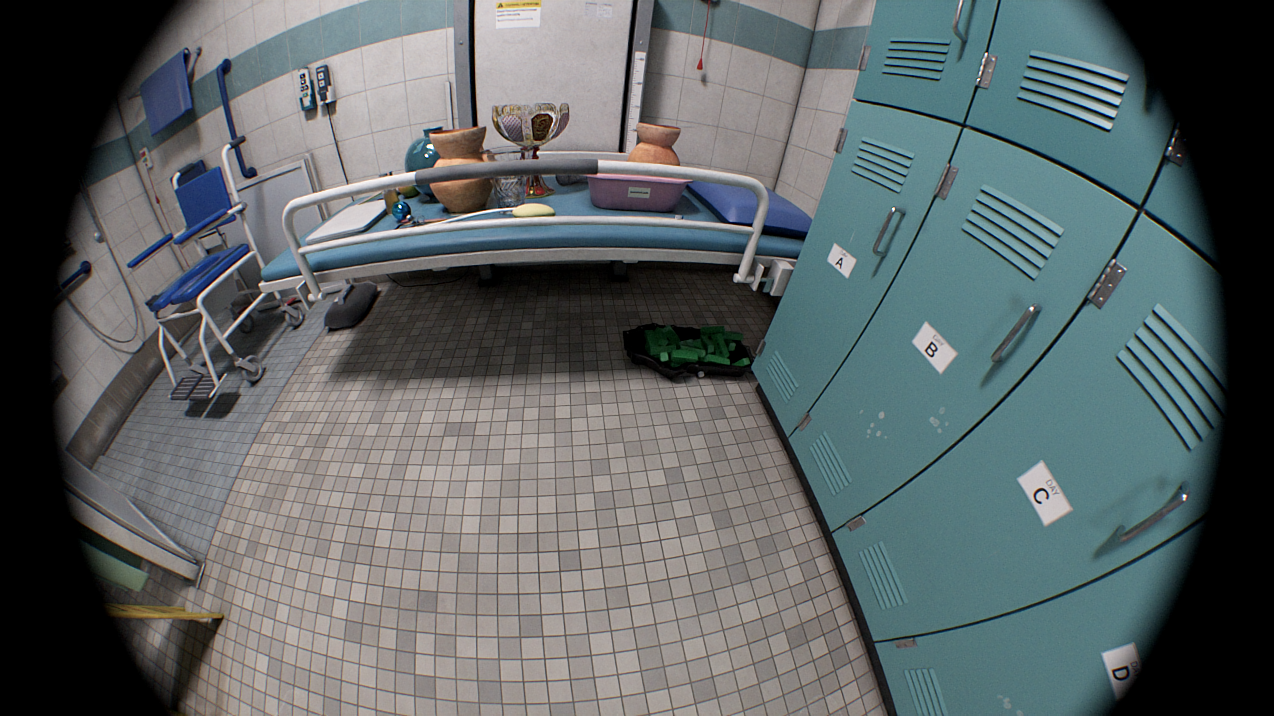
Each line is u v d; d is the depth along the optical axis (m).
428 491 0.754
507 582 0.628
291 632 0.366
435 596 0.564
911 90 0.346
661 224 0.686
